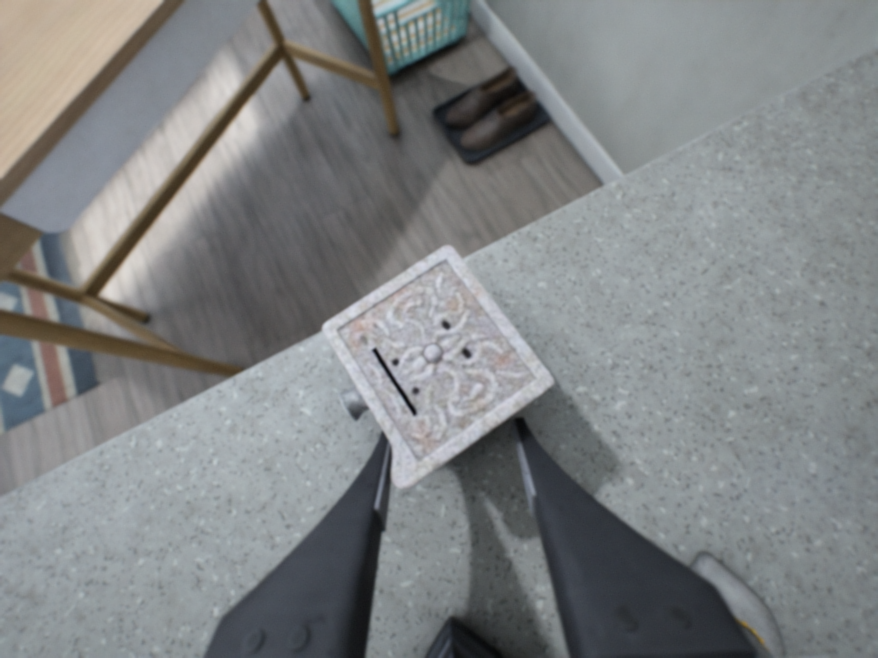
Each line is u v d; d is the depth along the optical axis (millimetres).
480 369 126
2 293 1278
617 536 95
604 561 90
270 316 1202
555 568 92
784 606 171
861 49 574
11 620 188
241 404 211
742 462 187
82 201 572
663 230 223
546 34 1183
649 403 198
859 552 174
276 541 191
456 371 126
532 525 186
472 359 127
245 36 1539
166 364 863
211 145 1158
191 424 209
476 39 1460
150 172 1383
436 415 123
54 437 1138
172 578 189
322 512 193
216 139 1164
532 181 1277
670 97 900
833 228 217
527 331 212
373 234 1259
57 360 1201
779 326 204
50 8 549
